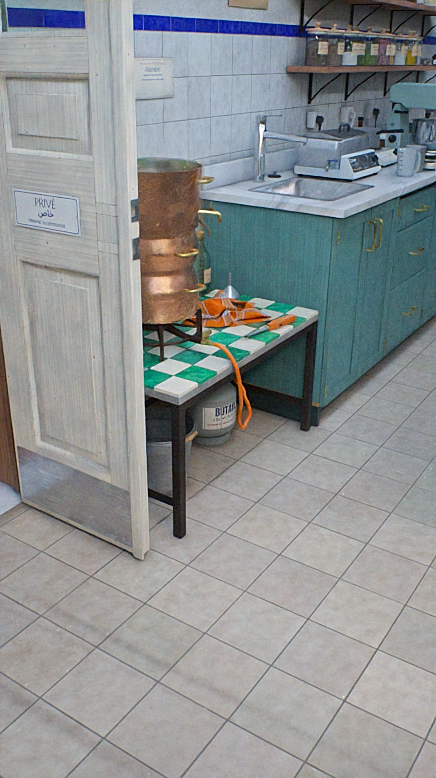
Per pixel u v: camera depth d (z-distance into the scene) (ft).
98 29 5.255
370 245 9.514
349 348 9.844
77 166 5.831
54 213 6.147
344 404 10.296
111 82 5.357
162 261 7.068
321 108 11.621
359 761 5.100
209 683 5.745
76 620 6.366
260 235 9.131
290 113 10.837
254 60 9.697
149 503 8.027
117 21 5.095
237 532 7.564
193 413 8.978
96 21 5.240
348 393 10.625
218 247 9.550
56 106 5.755
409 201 10.370
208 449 9.115
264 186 9.654
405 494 8.238
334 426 9.696
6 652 6.010
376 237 9.688
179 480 7.149
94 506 7.255
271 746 5.213
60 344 6.721
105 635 6.207
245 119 9.870
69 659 5.953
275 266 9.167
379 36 11.866
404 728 5.357
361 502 8.086
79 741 5.232
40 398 7.195
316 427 9.667
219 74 9.120
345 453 9.057
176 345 7.854
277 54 10.134
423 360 11.778
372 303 10.168
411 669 5.882
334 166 10.095
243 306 8.834
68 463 7.255
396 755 5.143
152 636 6.206
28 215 6.333
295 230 8.832
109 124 5.504
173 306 7.291
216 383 7.309
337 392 9.805
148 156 8.378
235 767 5.054
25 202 6.298
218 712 5.488
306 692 5.668
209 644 6.128
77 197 5.939
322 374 9.348
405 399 10.461
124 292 5.968
